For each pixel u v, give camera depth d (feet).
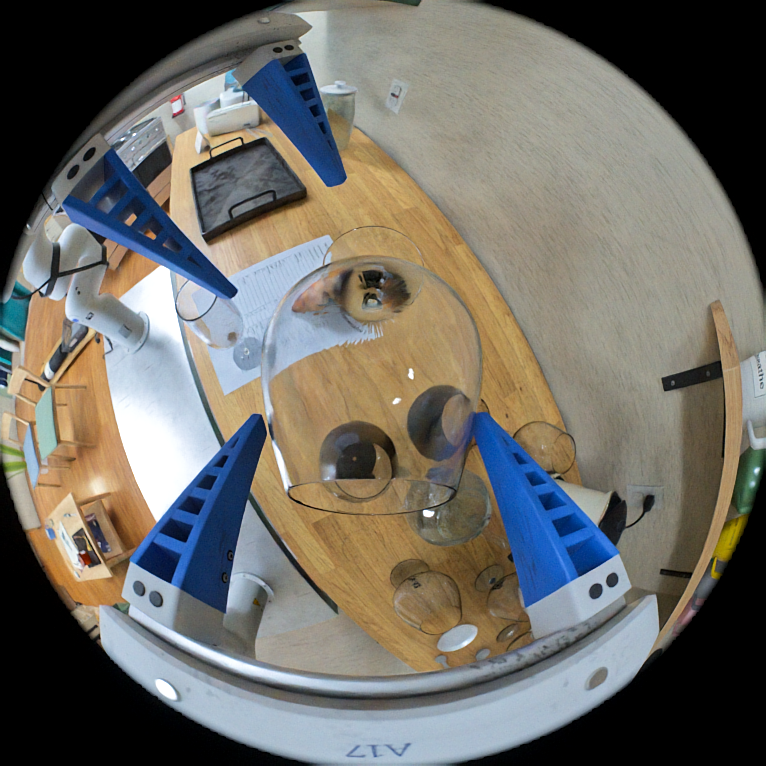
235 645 0.709
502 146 1.036
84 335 2.963
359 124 1.910
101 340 3.375
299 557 1.224
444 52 0.605
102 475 2.923
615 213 0.723
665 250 0.552
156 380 1.666
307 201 1.610
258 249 1.476
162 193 3.595
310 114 0.193
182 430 1.665
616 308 1.018
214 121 1.353
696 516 0.514
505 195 1.293
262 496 1.252
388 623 1.221
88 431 2.968
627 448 1.217
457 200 1.674
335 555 1.268
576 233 1.024
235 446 0.249
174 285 1.905
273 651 2.415
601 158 0.572
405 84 1.093
